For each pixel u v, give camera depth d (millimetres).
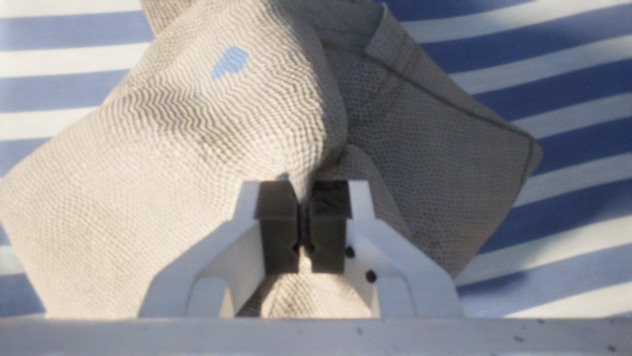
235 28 147
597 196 194
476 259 186
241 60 137
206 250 76
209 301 66
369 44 165
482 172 167
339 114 111
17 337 53
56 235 142
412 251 76
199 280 70
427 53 200
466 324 54
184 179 114
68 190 136
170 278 70
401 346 51
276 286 142
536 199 192
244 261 84
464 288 183
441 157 166
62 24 191
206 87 140
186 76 150
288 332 53
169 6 191
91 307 147
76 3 193
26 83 186
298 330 53
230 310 72
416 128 166
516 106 199
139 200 129
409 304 65
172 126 119
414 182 163
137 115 128
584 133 198
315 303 144
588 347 51
